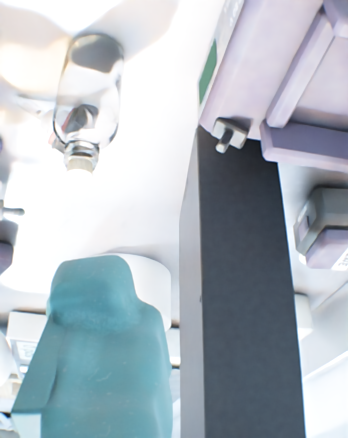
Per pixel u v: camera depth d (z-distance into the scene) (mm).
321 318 703
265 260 332
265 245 338
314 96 295
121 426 67
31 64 337
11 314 723
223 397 285
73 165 274
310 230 464
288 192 473
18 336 710
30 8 296
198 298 331
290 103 284
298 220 494
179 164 437
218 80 293
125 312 93
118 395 74
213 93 303
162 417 80
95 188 467
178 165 438
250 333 306
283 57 270
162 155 426
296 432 277
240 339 304
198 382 311
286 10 242
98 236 543
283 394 288
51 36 317
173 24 311
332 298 679
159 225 524
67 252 575
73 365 80
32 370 80
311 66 259
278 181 365
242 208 351
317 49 249
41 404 71
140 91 362
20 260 593
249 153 376
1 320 776
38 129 396
